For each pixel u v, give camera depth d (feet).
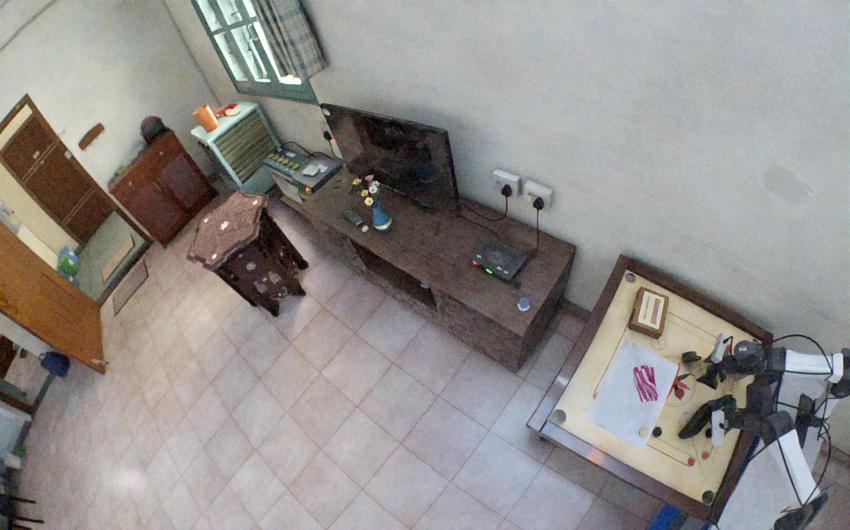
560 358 5.230
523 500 4.071
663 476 2.313
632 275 3.623
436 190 4.428
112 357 6.775
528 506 4.004
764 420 1.582
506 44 2.737
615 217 3.515
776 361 1.861
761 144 1.782
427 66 3.540
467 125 3.940
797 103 1.335
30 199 7.729
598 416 2.801
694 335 3.004
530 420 2.863
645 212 3.167
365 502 4.364
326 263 7.240
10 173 6.340
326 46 4.224
